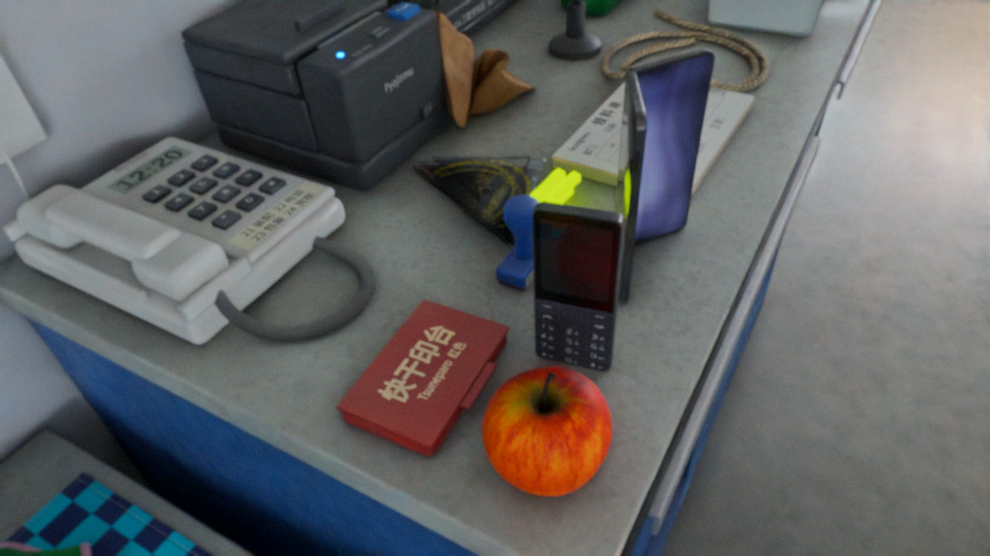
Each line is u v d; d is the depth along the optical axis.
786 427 1.505
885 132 2.350
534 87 0.770
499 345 0.473
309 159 0.640
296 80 0.590
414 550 0.484
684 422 0.443
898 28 2.936
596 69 0.797
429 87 0.662
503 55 0.720
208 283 0.488
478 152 0.679
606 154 0.637
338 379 0.473
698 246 0.556
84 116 0.620
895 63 2.709
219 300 0.494
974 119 2.378
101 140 0.640
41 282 0.567
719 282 0.524
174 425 0.595
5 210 0.586
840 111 2.468
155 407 0.590
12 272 0.579
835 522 1.341
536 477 0.367
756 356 1.656
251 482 0.585
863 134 2.349
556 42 0.827
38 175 0.601
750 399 1.564
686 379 0.457
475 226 0.591
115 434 0.730
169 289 0.480
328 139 0.607
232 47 0.599
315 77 0.566
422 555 0.482
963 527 1.322
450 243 0.576
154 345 0.507
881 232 1.968
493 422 0.374
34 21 0.563
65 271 0.537
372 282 0.533
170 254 0.488
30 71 0.571
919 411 1.518
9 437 0.651
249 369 0.484
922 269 1.847
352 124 0.583
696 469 1.440
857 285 1.816
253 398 0.465
